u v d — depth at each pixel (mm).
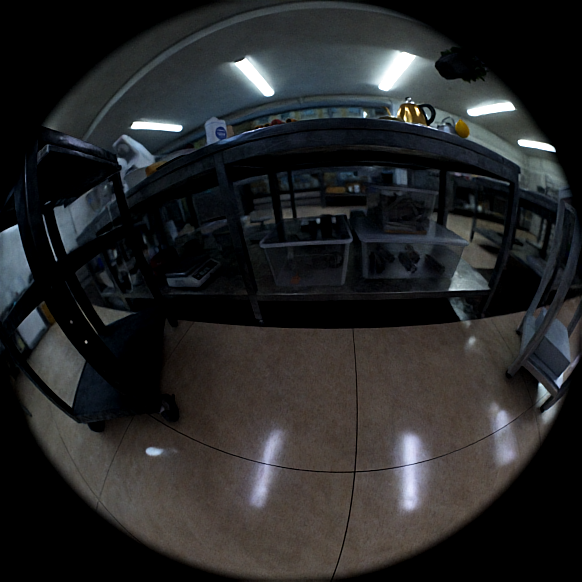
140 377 469
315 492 288
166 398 520
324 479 322
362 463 342
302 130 425
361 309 928
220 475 339
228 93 1945
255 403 579
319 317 929
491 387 350
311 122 404
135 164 803
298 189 4191
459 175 2326
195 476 321
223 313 1061
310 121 403
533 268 553
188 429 477
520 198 550
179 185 1039
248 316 1011
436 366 549
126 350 583
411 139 365
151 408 387
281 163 1036
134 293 1053
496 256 1158
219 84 1555
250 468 369
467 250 1342
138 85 639
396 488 234
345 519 189
